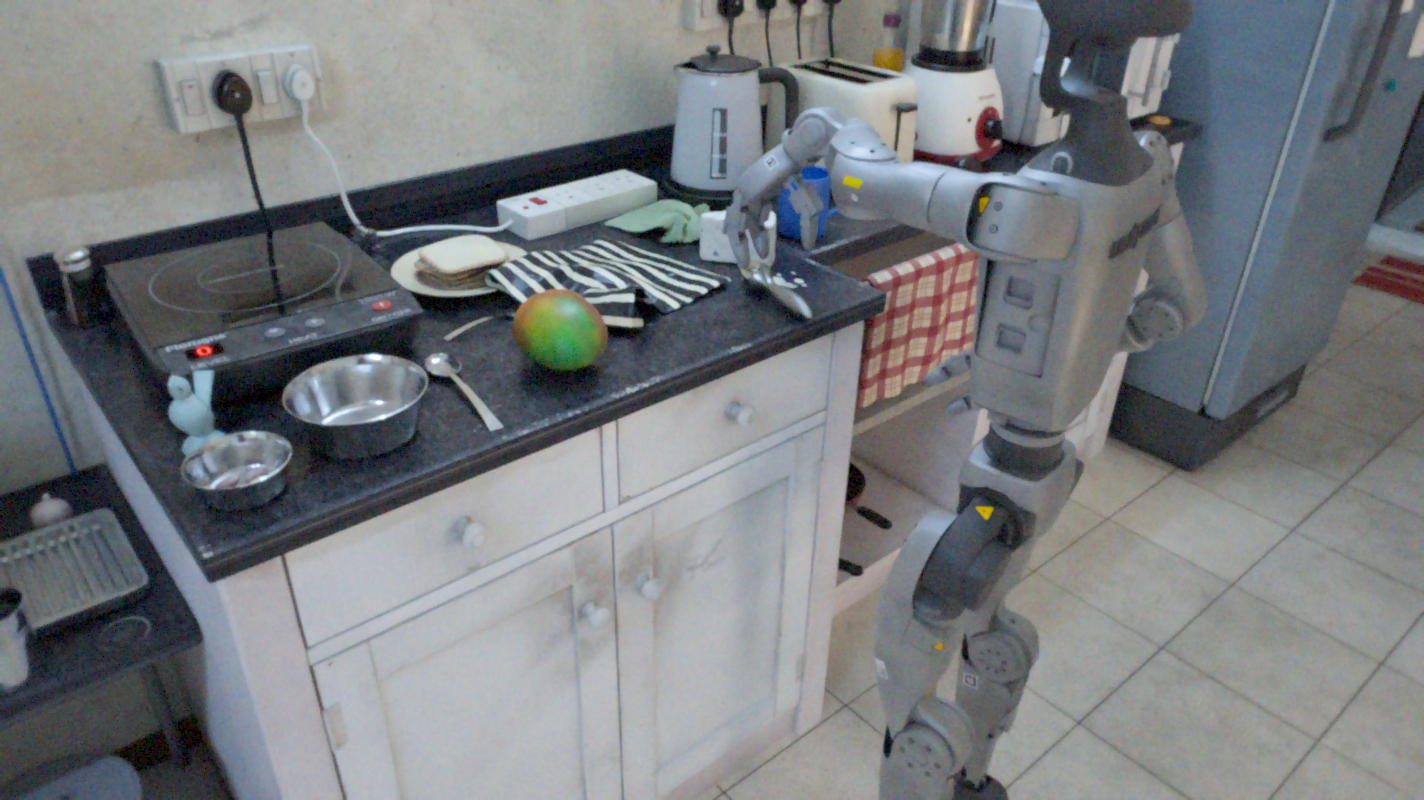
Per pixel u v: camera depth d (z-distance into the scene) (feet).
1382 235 13.140
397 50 4.757
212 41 4.232
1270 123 6.958
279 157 4.602
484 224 5.147
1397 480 8.315
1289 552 7.475
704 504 4.428
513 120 5.309
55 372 4.353
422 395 3.351
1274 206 7.113
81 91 4.000
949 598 3.865
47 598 3.826
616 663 4.518
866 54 6.867
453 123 5.093
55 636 3.676
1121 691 6.260
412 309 3.828
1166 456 8.399
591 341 3.694
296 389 3.389
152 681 5.110
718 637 4.980
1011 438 3.862
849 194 3.460
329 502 3.107
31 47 3.837
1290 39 6.698
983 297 3.703
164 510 3.163
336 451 3.260
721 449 4.350
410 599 3.547
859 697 6.172
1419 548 7.547
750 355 4.078
